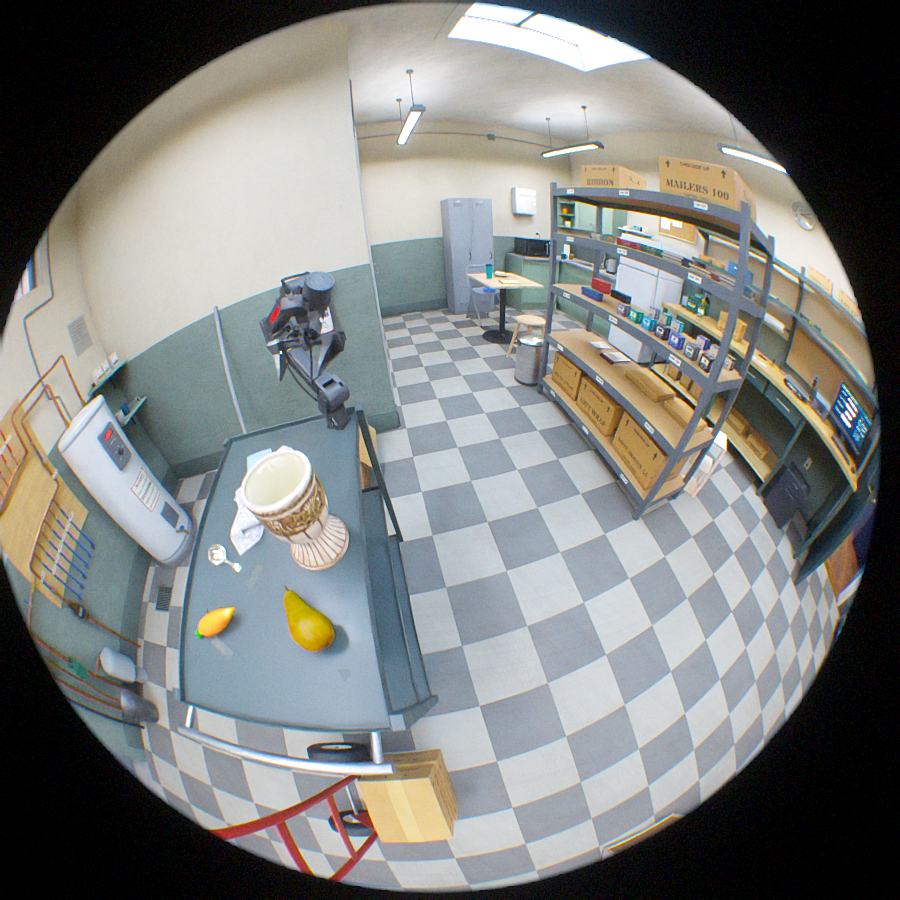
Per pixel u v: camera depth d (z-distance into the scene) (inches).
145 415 57.95
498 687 35.36
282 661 13.78
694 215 24.80
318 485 17.36
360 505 23.34
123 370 46.06
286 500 14.30
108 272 26.13
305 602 17.29
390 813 11.29
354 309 60.33
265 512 13.99
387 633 27.62
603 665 34.32
